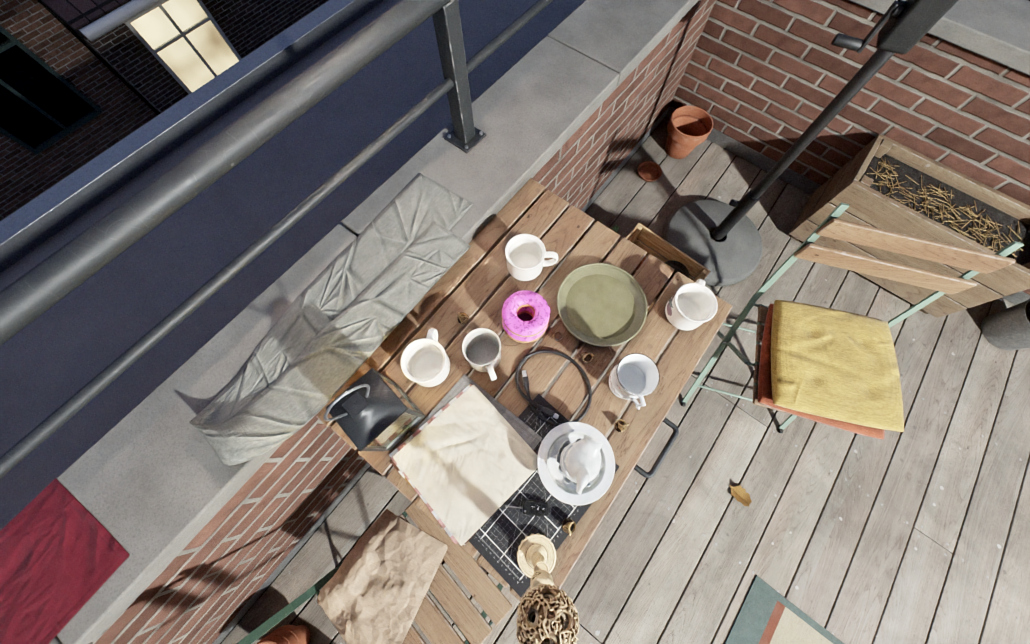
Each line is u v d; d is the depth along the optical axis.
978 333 1.663
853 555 1.365
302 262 0.873
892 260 1.577
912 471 1.462
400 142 1.999
